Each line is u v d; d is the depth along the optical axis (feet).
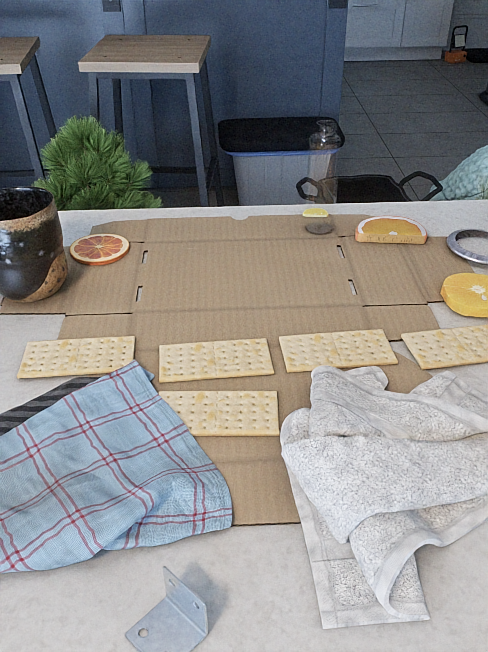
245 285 2.265
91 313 2.133
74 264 2.391
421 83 12.702
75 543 1.360
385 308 2.145
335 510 1.374
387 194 7.162
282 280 2.290
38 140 8.363
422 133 10.447
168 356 1.938
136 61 5.840
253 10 7.586
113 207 5.643
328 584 1.334
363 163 9.453
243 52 7.852
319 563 1.372
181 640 1.248
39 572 1.375
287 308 2.150
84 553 1.357
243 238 2.543
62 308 2.159
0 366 1.930
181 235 2.565
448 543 1.415
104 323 2.087
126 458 1.594
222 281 2.287
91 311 2.142
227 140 7.482
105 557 1.403
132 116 8.209
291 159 7.572
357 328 2.056
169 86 8.044
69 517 1.397
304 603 1.314
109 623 1.283
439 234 2.578
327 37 7.768
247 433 1.672
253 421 1.706
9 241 1.992
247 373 1.863
